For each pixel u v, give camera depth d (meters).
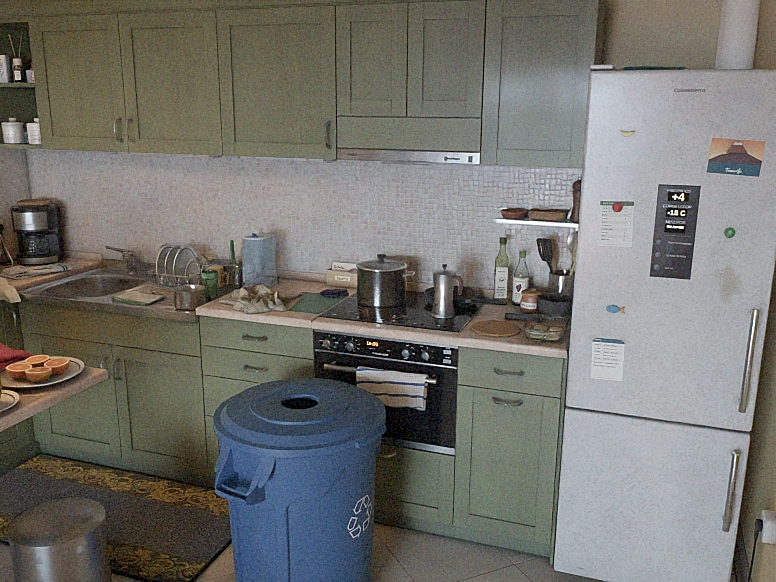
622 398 2.500
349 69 2.887
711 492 2.472
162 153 3.294
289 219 3.521
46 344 3.440
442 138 2.827
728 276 2.296
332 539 2.376
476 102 2.750
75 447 3.533
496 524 2.858
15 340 3.448
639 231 2.355
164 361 3.226
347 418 2.386
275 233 3.564
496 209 3.169
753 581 2.601
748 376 2.288
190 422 3.266
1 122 3.649
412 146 2.875
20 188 3.953
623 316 2.435
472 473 2.850
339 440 2.287
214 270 3.375
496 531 2.865
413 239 3.330
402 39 2.789
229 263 3.616
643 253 2.367
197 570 2.776
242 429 2.311
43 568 2.263
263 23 2.964
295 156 3.053
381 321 2.879
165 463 3.362
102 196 3.862
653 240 2.345
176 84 3.173
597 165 2.351
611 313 2.446
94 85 3.317
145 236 3.828
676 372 2.419
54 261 3.861
